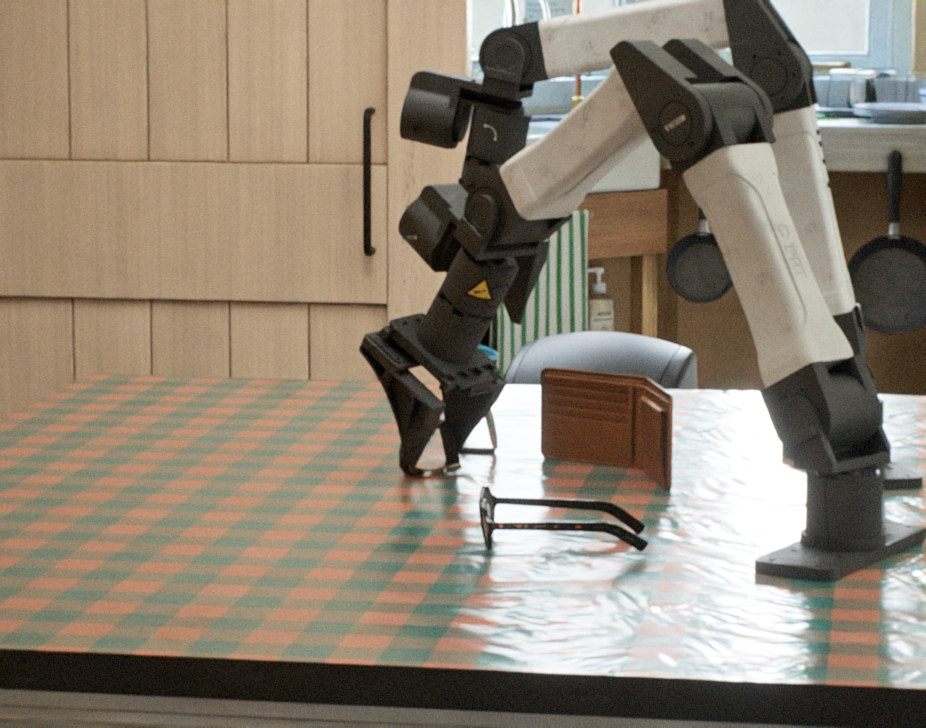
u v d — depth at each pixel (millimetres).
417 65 3509
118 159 3594
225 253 3580
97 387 3092
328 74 3538
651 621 2002
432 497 2463
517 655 1902
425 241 2509
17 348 3651
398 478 2553
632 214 6023
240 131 3565
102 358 3636
